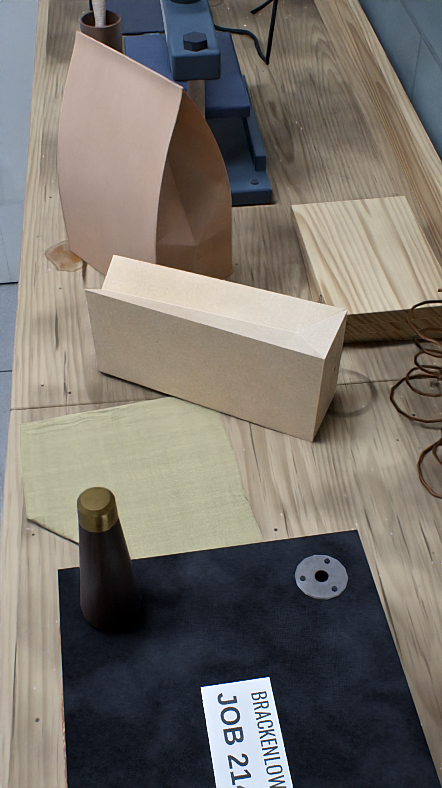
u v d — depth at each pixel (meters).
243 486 0.924
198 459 0.950
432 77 1.281
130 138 1.001
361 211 1.169
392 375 1.038
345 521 0.895
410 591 0.840
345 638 0.691
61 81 1.526
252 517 0.897
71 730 0.641
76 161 1.078
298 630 0.695
